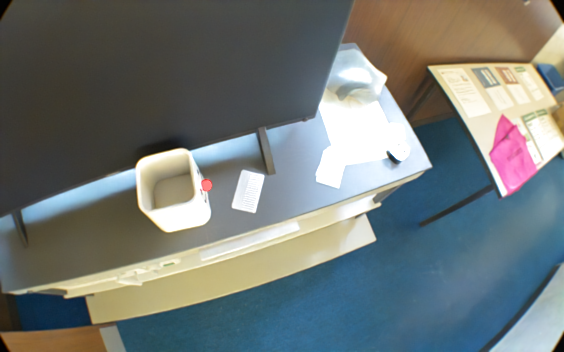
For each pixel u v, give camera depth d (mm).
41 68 241
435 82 1104
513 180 925
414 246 1543
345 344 1297
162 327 1241
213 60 379
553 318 944
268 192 612
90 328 927
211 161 627
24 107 272
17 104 259
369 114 722
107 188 575
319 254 1116
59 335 681
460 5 793
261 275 1062
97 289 770
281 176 629
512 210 1717
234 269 1061
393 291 1429
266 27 354
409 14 811
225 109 499
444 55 1118
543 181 1890
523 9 832
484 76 1174
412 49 1017
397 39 934
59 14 196
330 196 621
